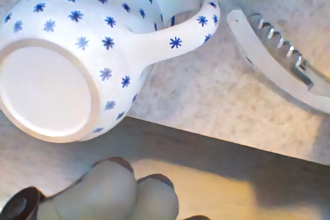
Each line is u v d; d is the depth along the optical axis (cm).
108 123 16.0
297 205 42.6
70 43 13.5
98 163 8.3
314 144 26.5
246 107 25.5
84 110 15.2
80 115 15.4
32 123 16.1
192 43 15.0
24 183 37.3
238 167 46.4
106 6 14.9
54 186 38.0
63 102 15.1
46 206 7.6
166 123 27.4
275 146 27.1
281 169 47.7
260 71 23.1
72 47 13.5
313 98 23.4
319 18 21.0
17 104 15.6
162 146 46.9
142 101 26.6
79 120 15.6
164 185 8.9
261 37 22.4
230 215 39.6
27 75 14.6
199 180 43.2
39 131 16.2
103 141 45.4
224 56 23.6
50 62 14.1
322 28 21.3
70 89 14.7
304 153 27.1
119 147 45.1
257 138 26.9
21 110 15.8
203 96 25.6
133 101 16.6
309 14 21.0
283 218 40.5
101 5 14.7
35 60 14.1
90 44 13.8
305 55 22.6
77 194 7.4
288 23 21.5
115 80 14.7
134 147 45.7
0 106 15.6
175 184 41.9
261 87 24.4
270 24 21.2
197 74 24.6
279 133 26.4
